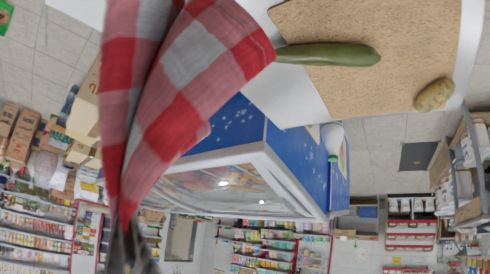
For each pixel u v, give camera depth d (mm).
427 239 3073
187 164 782
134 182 87
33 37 735
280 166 655
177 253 6996
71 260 3378
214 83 78
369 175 2772
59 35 806
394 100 317
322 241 4349
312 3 183
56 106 1696
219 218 6750
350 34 214
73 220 3740
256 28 70
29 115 1688
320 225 4412
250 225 5594
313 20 209
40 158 1805
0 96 1278
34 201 2848
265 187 1283
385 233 3710
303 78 334
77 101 510
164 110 79
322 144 1080
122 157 96
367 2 157
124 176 89
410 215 3365
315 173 952
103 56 73
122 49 72
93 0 348
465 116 857
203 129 183
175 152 90
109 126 84
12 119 1545
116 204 99
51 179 2194
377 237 3590
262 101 425
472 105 863
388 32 187
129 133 98
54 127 1248
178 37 76
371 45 220
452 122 1140
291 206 883
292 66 310
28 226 2877
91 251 3762
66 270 3315
